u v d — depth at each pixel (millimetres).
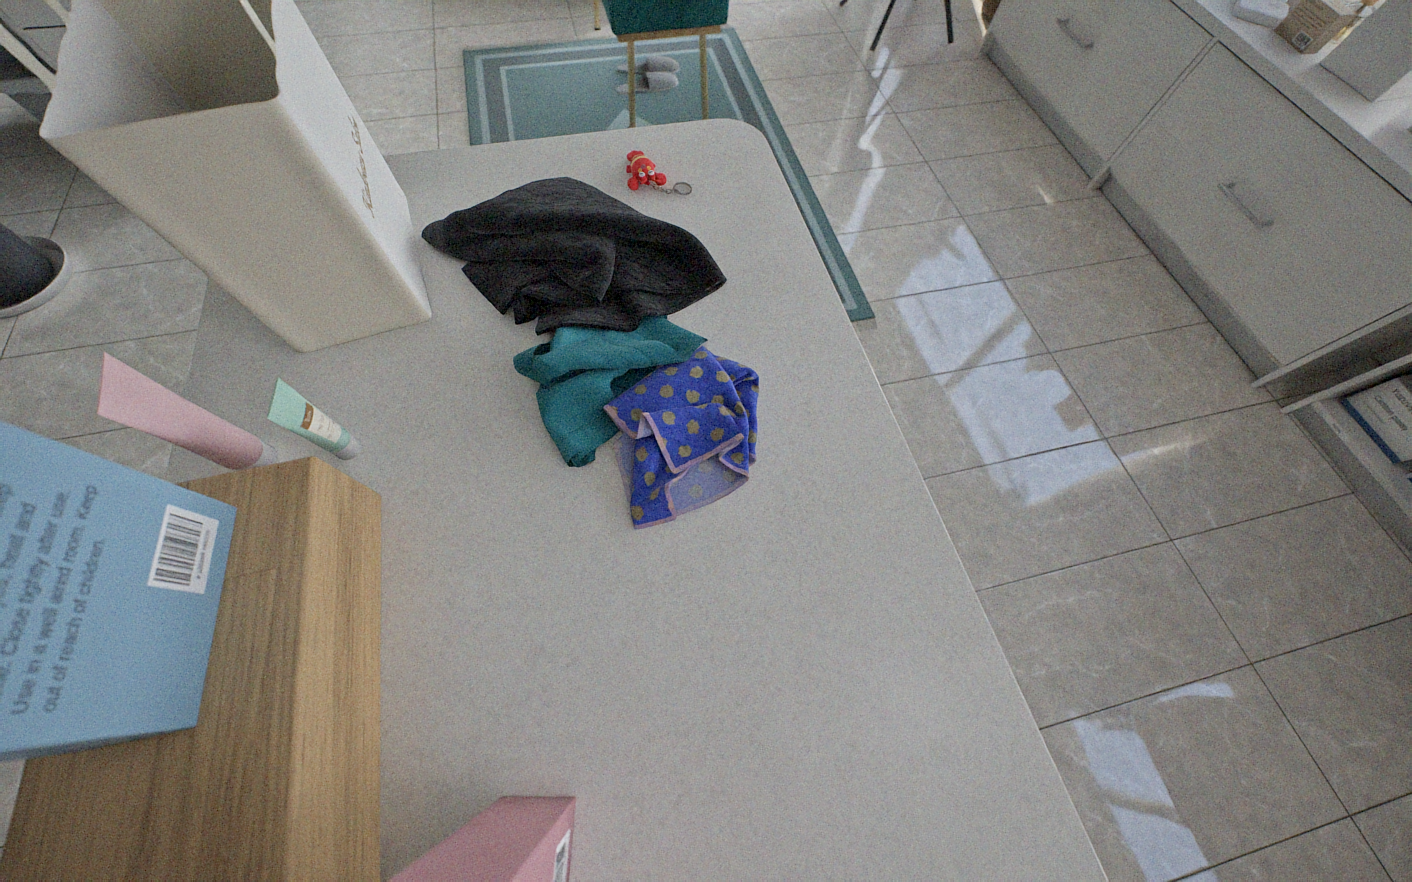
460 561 415
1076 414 1388
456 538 423
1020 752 372
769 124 1877
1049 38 1824
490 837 264
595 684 380
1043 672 1099
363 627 366
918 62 2104
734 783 357
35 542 223
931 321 1509
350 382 484
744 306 543
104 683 240
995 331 1502
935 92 2016
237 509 336
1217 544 1242
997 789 362
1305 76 1245
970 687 390
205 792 270
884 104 1968
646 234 525
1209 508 1283
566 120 1840
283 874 257
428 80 1918
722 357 500
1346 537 1263
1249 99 1329
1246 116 1342
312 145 348
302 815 273
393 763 354
